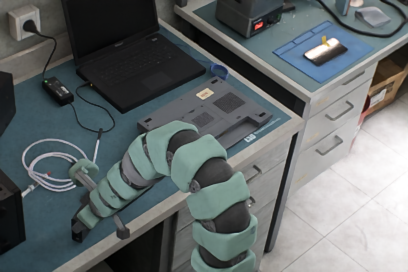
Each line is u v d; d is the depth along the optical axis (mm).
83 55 2338
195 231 1393
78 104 2258
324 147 2864
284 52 2525
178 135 1385
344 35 2634
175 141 1376
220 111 2255
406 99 3802
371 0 2820
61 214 1950
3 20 2176
